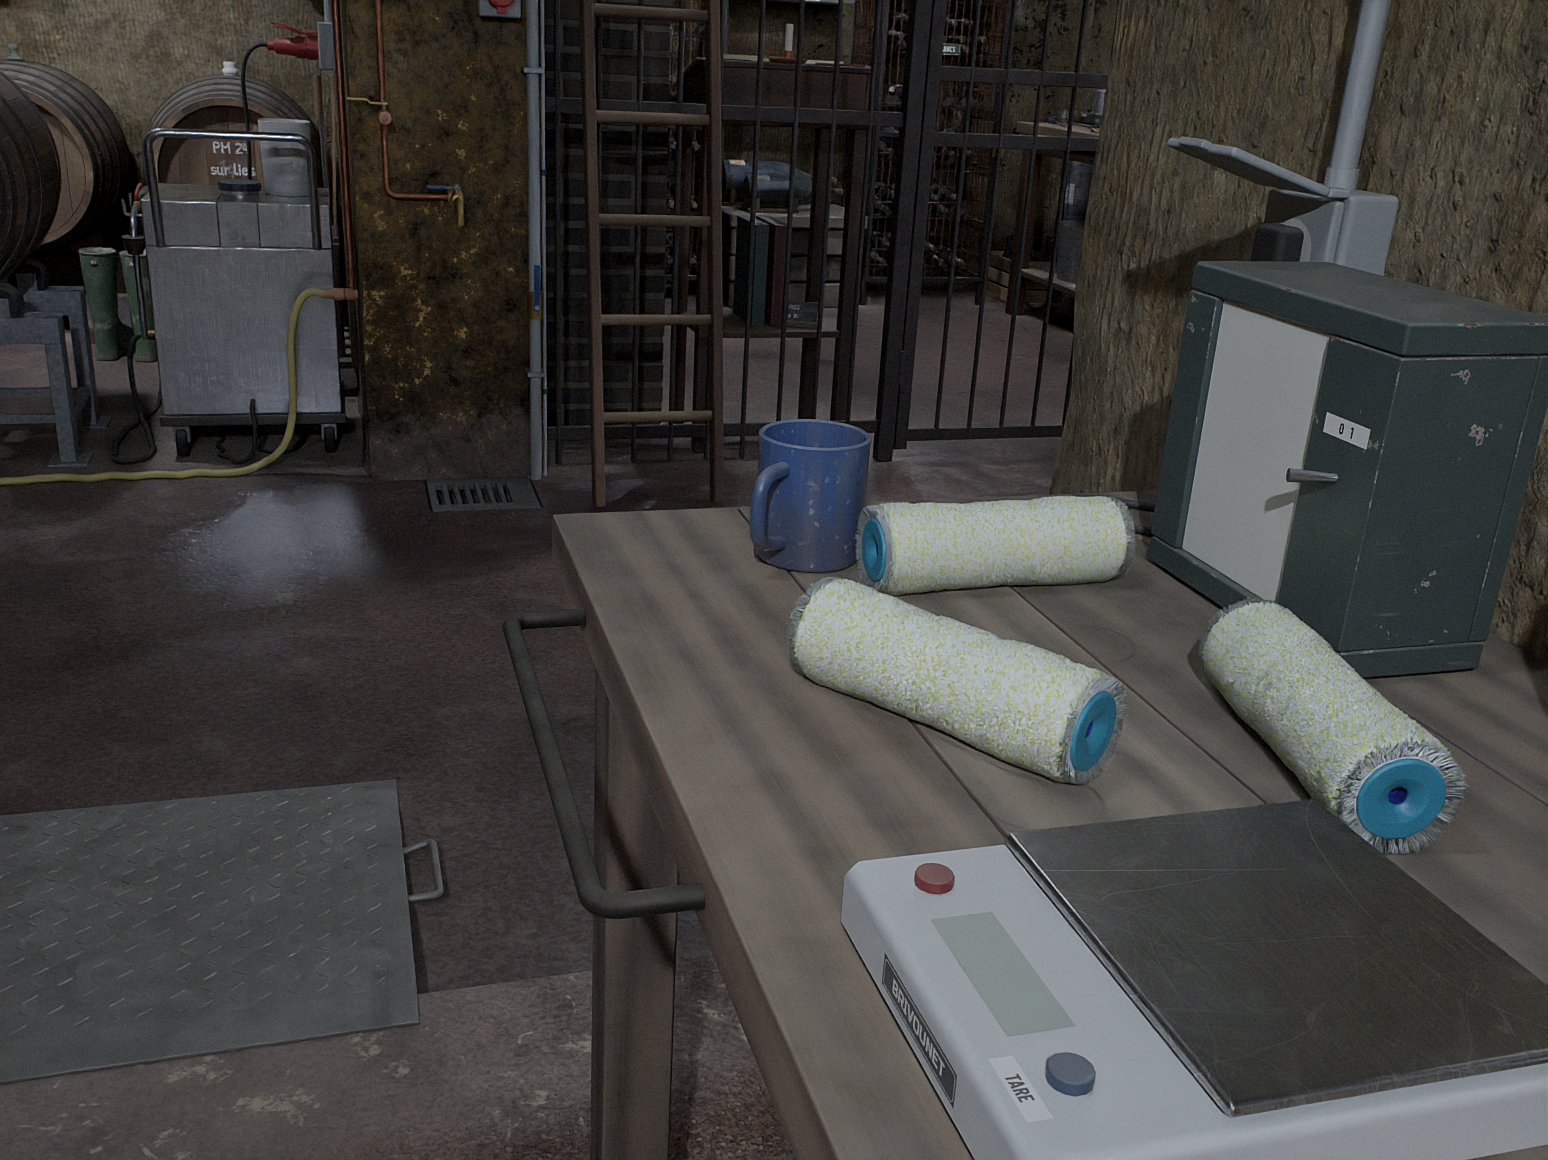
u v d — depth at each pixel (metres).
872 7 6.941
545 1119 1.609
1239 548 0.961
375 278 3.827
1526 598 0.953
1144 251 1.379
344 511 3.755
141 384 4.851
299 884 2.066
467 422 4.031
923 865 0.576
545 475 4.142
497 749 2.583
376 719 2.667
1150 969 0.517
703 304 4.278
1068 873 0.574
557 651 2.998
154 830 2.235
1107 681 0.725
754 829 0.682
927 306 7.128
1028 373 5.797
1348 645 0.864
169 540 3.482
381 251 3.805
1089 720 0.723
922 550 0.953
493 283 3.913
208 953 1.875
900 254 4.239
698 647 0.878
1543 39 0.923
